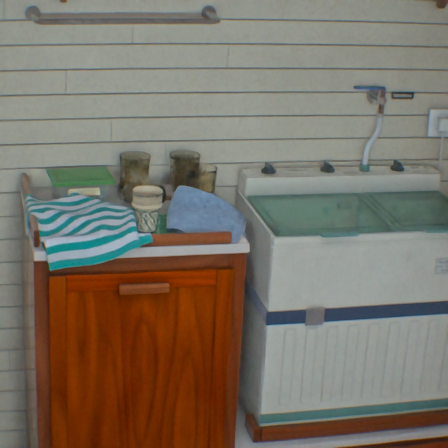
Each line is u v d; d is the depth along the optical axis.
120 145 3.165
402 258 3.012
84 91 3.086
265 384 3.049
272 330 2.995
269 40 3.159
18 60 3.011
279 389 3.065
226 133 3.227
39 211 2.830
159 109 3.155
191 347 2.898
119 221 2.794
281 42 3.169
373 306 3.040
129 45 3.070
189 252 2.795
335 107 3.277
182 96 3.157
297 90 3.231
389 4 3.204
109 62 3.074
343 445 3.119
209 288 2.851
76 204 2.913
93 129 3.130
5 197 3.137
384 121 3.329
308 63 3.210
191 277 2.823
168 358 2.893
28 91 3.048
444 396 3.208
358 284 3.008
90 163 3.162
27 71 3.028
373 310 3.044
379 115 3.249
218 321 2.884
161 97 3.144
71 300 2.774
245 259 2.863
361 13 3.194
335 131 3.303
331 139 3.310
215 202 2.970
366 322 3.056
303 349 3.038
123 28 3.050
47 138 3.107
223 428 3.001
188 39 3.104
